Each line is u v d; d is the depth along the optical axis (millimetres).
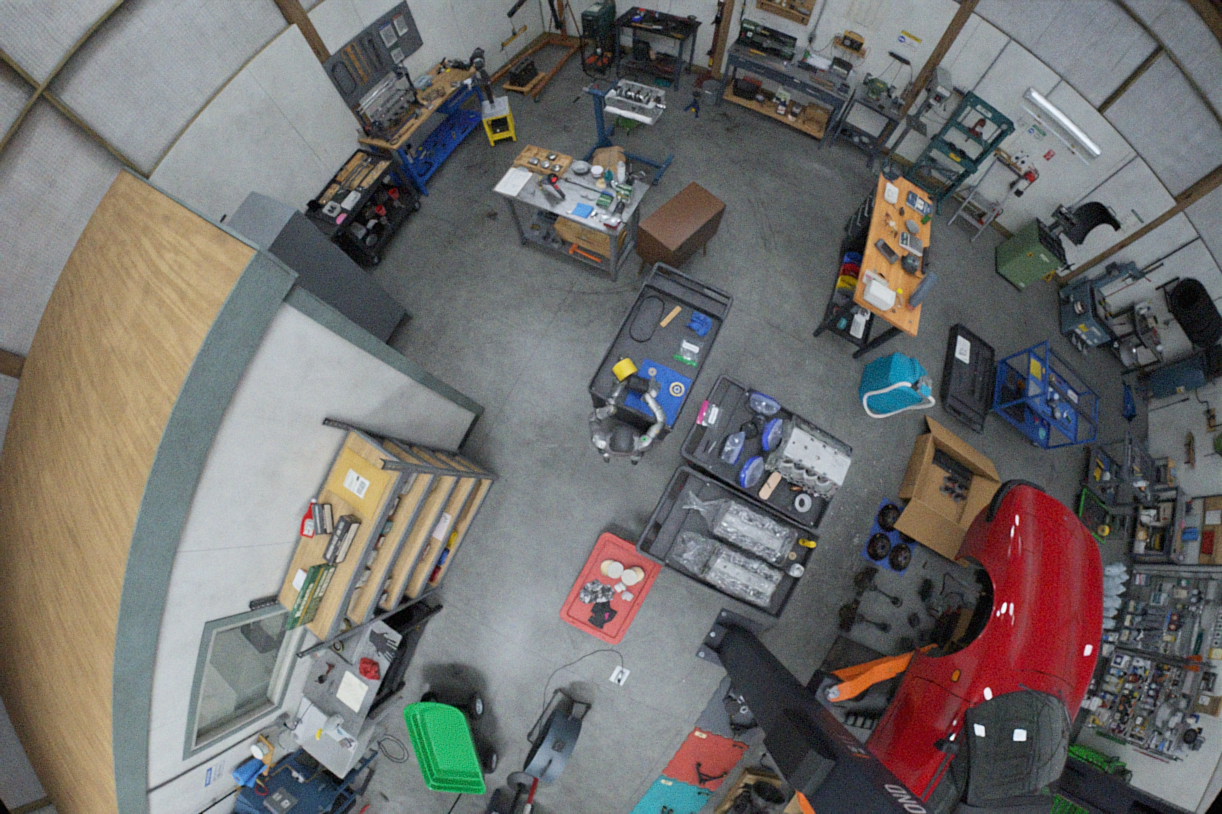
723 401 2676
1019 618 1341
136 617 759
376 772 2672
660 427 2370
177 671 983
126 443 843
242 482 1277
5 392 895
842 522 3208
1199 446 1988
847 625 2854
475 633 3075
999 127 2574
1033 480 3158
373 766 2691
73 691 554
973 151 3285
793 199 4010
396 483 1801
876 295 2539
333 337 1531
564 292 3782
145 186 1195
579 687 2948
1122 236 2399
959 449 3108
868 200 3186
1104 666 2356
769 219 3943
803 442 2375
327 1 2015
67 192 1015
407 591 2687
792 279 3766
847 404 3456
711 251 3853
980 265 3813
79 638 639
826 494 2360
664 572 3176
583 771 2730
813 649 2945
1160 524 2351
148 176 1572
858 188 4064
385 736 2793
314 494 1784
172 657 959
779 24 3346
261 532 1460
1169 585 1824
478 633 3076
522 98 4520
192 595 1079
